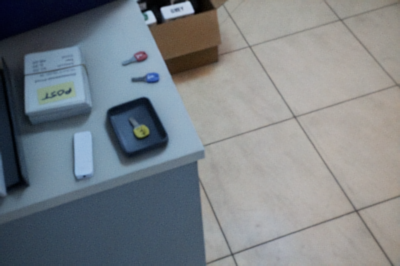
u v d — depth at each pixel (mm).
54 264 884
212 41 2063
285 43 2283
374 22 2338
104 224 845
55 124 825
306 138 1940
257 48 2272
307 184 1810
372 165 1849
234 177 1844
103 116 831
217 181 1836
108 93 864
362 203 1753
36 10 954
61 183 752
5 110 831
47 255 855
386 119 1980
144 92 861
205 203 1781
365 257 1631
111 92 865
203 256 1074
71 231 826
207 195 1801
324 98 2064
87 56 925
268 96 2086
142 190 810
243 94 2100
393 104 2026
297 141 1933
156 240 950
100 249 902
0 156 776
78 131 814
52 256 863
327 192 1786
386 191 1779
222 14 2434
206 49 2148
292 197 1780
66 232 823
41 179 759
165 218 901
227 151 1919
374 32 2296
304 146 1917
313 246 1661
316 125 1978
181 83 2158
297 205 1759
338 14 2388
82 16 998
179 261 1051
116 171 761
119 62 911
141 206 844
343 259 1630
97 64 910
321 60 2203
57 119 831
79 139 792
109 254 927
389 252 1639
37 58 882
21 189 749
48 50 939
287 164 1869
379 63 2173
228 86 2133
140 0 2087
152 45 936
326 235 1684
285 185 1812
